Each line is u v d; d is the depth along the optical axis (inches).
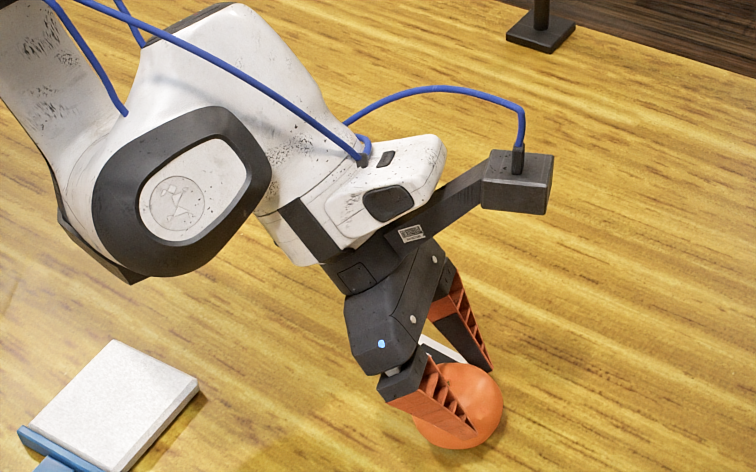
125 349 33.43
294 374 32.99
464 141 41.02
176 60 24.41
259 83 23.83
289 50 25.96
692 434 30.24
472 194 25.78
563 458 29.97
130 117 24.45
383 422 31.37
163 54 24.48
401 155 26.36
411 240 27.09
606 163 39.42
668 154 39.55
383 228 27.32
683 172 38.72
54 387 33.30
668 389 31.49
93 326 35.15
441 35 46.73
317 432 31.28
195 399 32.53
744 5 102.37
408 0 49.15
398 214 25.82
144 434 30.90
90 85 27.63
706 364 32.08
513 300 34.63
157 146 23.73
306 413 31.83
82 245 27.71
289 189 25.74
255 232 38.01
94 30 49.27
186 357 33.83
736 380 31.55
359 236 26.16
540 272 35.48
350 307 27.51
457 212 26.20
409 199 25.43
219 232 24.41
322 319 34.63
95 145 26.75
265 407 32.11
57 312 35.75
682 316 33.58
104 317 35.42
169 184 23.72
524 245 36.50
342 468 30.27
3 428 32.23
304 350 33.69
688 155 39.42
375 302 27.00
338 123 26.76
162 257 24.06
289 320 34.70
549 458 30.01
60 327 35.22
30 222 39.34
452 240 36.95
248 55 24.79
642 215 37.18
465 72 44.47
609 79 43.36
